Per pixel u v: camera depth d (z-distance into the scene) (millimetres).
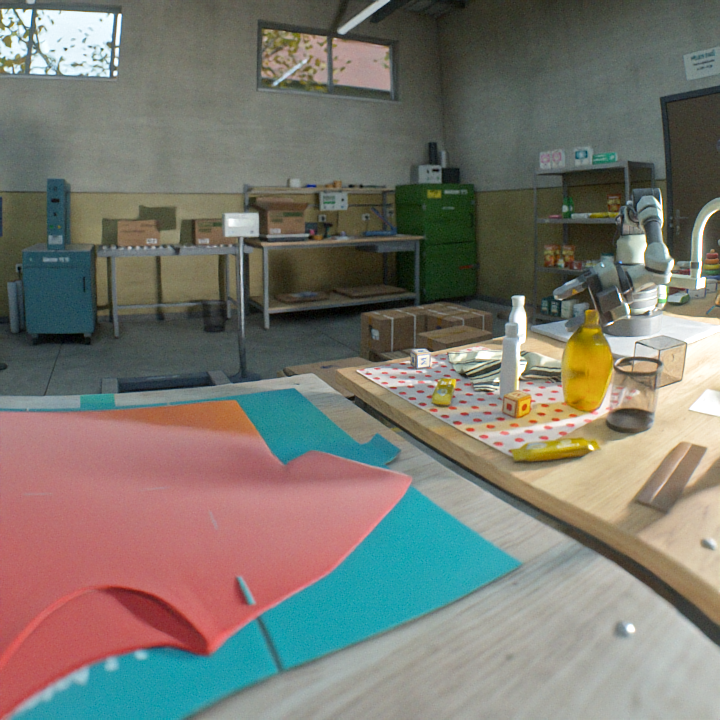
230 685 223
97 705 213
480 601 291
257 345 4156
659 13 3581
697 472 403
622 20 3989
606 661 232
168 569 334
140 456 555
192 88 5343
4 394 2579
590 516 383
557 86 4830
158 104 5184
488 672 229
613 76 4150
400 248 5398
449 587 309
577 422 618
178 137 5257
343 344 4169
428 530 404
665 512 351
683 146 3456
